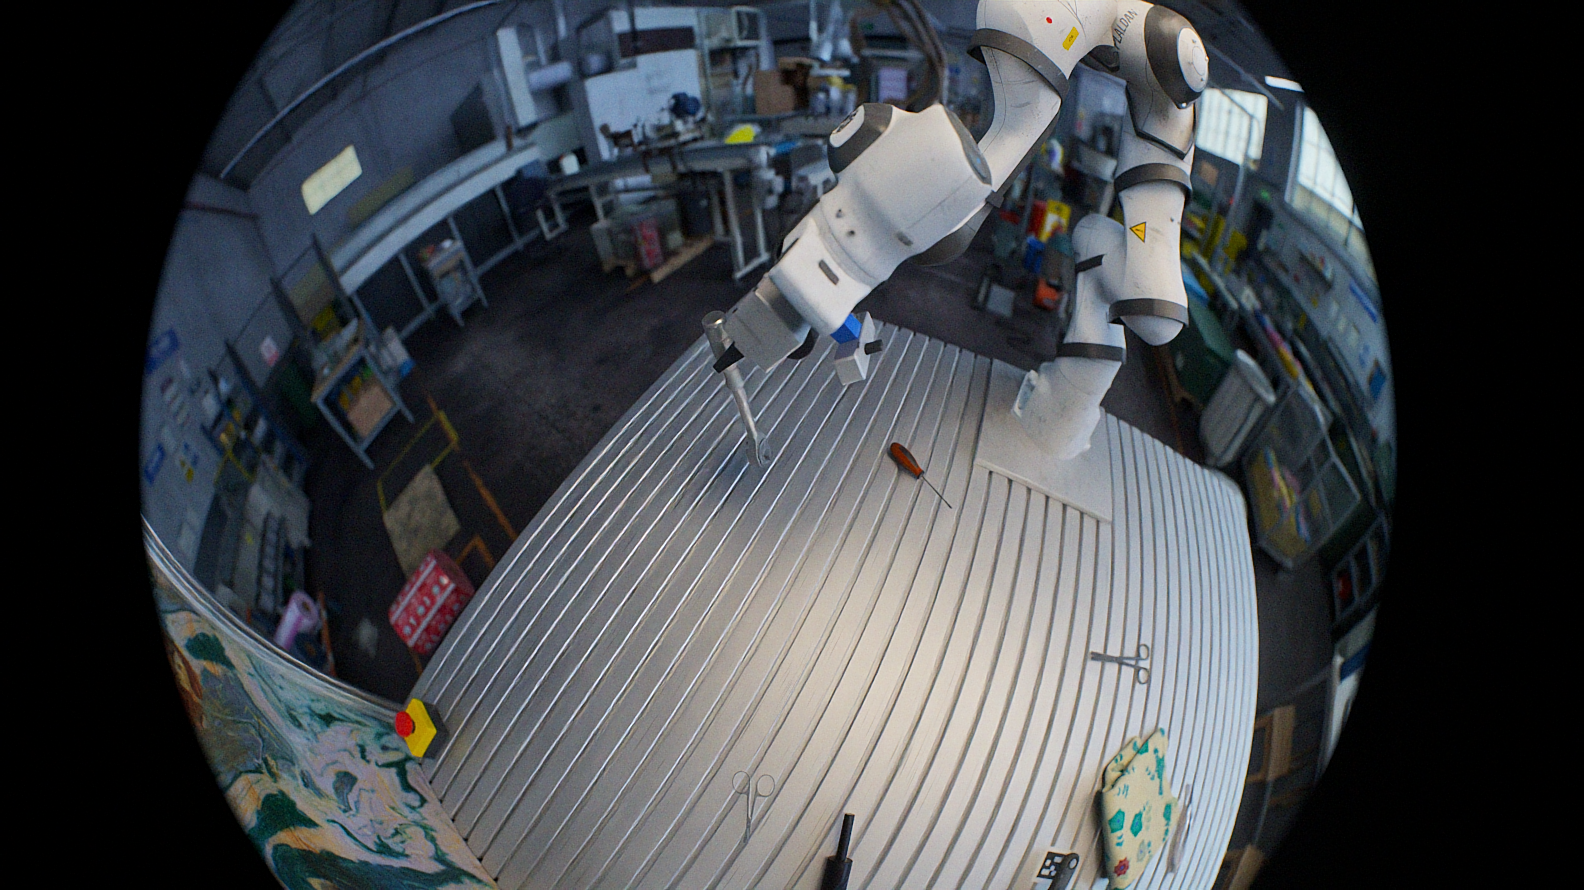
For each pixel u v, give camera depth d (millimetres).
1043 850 234
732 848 311
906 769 352
